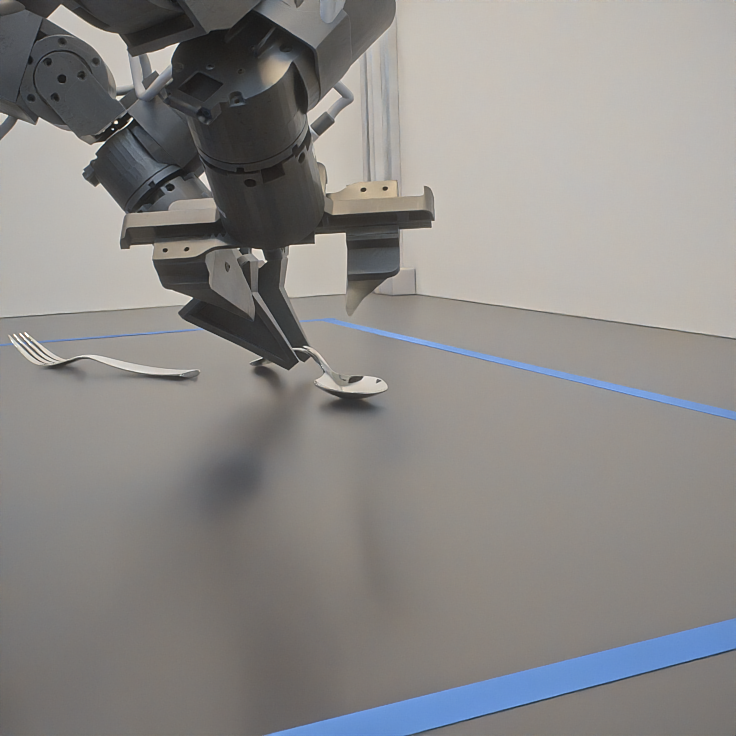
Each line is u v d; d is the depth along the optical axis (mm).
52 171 1275
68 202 1287
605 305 1024
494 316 1100
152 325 1129
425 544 369
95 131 703
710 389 644
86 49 702
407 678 265
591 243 1036
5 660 284
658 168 933
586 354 808
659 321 951
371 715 245
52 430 589
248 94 458
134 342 984
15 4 454
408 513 406
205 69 469
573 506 408
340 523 397
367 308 1235
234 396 677
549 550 358
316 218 546
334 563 352
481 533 379
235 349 908
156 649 287
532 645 282
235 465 493
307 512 412
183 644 290
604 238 1016
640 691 253
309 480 461
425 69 1327
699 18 869
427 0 1305
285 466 488
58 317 1257
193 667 275
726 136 853
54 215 1282
